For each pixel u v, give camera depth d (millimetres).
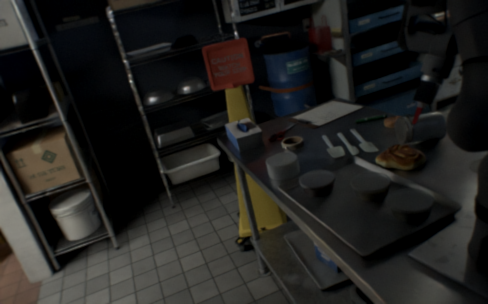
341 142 1601
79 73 3104
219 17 3327
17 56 2930
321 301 1669
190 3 3215
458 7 722
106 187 3413
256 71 3588
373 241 1000
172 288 2324
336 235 1027
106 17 3043
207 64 2171
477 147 698
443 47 1131
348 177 1323
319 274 1814
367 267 925
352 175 1329
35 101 2409
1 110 2862
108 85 3203
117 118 3308
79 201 2722
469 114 690
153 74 3293
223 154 3739
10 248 3207
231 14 2898
